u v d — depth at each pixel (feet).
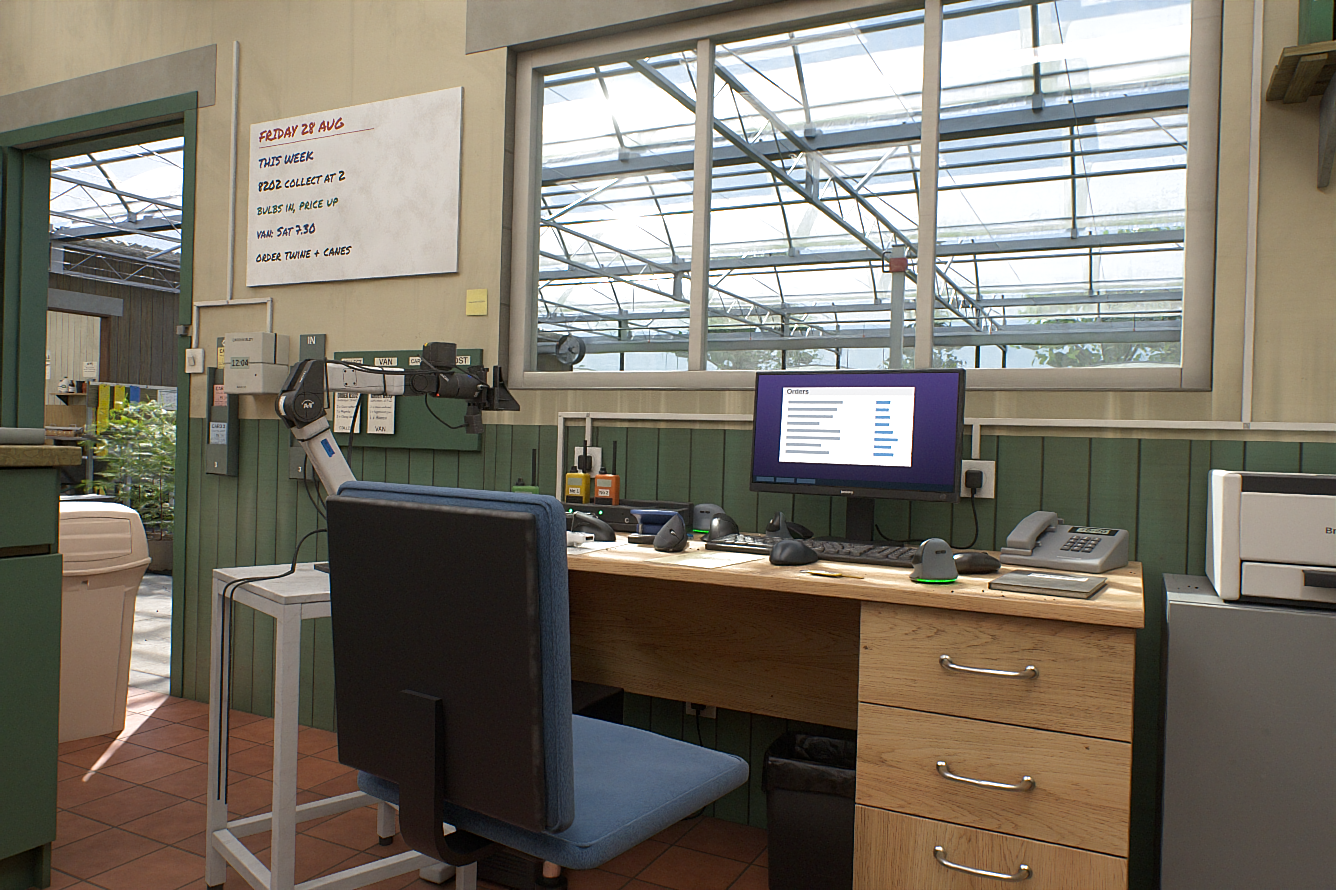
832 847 6.448
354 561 4.352
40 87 12.391
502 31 9.013
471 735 3.987
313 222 10.063
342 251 9.870
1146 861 6.496
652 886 6.704
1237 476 5.178
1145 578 6.513
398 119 9.537
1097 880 4.609
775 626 7.167
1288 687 4.974
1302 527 5.039
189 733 9.749
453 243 9.206
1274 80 5.847
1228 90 6.311
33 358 13.006
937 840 4.956
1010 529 6.916
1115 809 4.576
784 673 7.131
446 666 4.044
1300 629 4.952
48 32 12.335
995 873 4.695
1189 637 5.182
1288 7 6.161
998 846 4.818
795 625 7.095
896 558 5.903
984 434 7.001
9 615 6.102
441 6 9.362
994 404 6.971
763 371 7.241
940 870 4.947
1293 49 5.480
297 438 6.212
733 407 7.913
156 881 6.565
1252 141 6.205
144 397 30.444
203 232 10.930
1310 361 6.093
